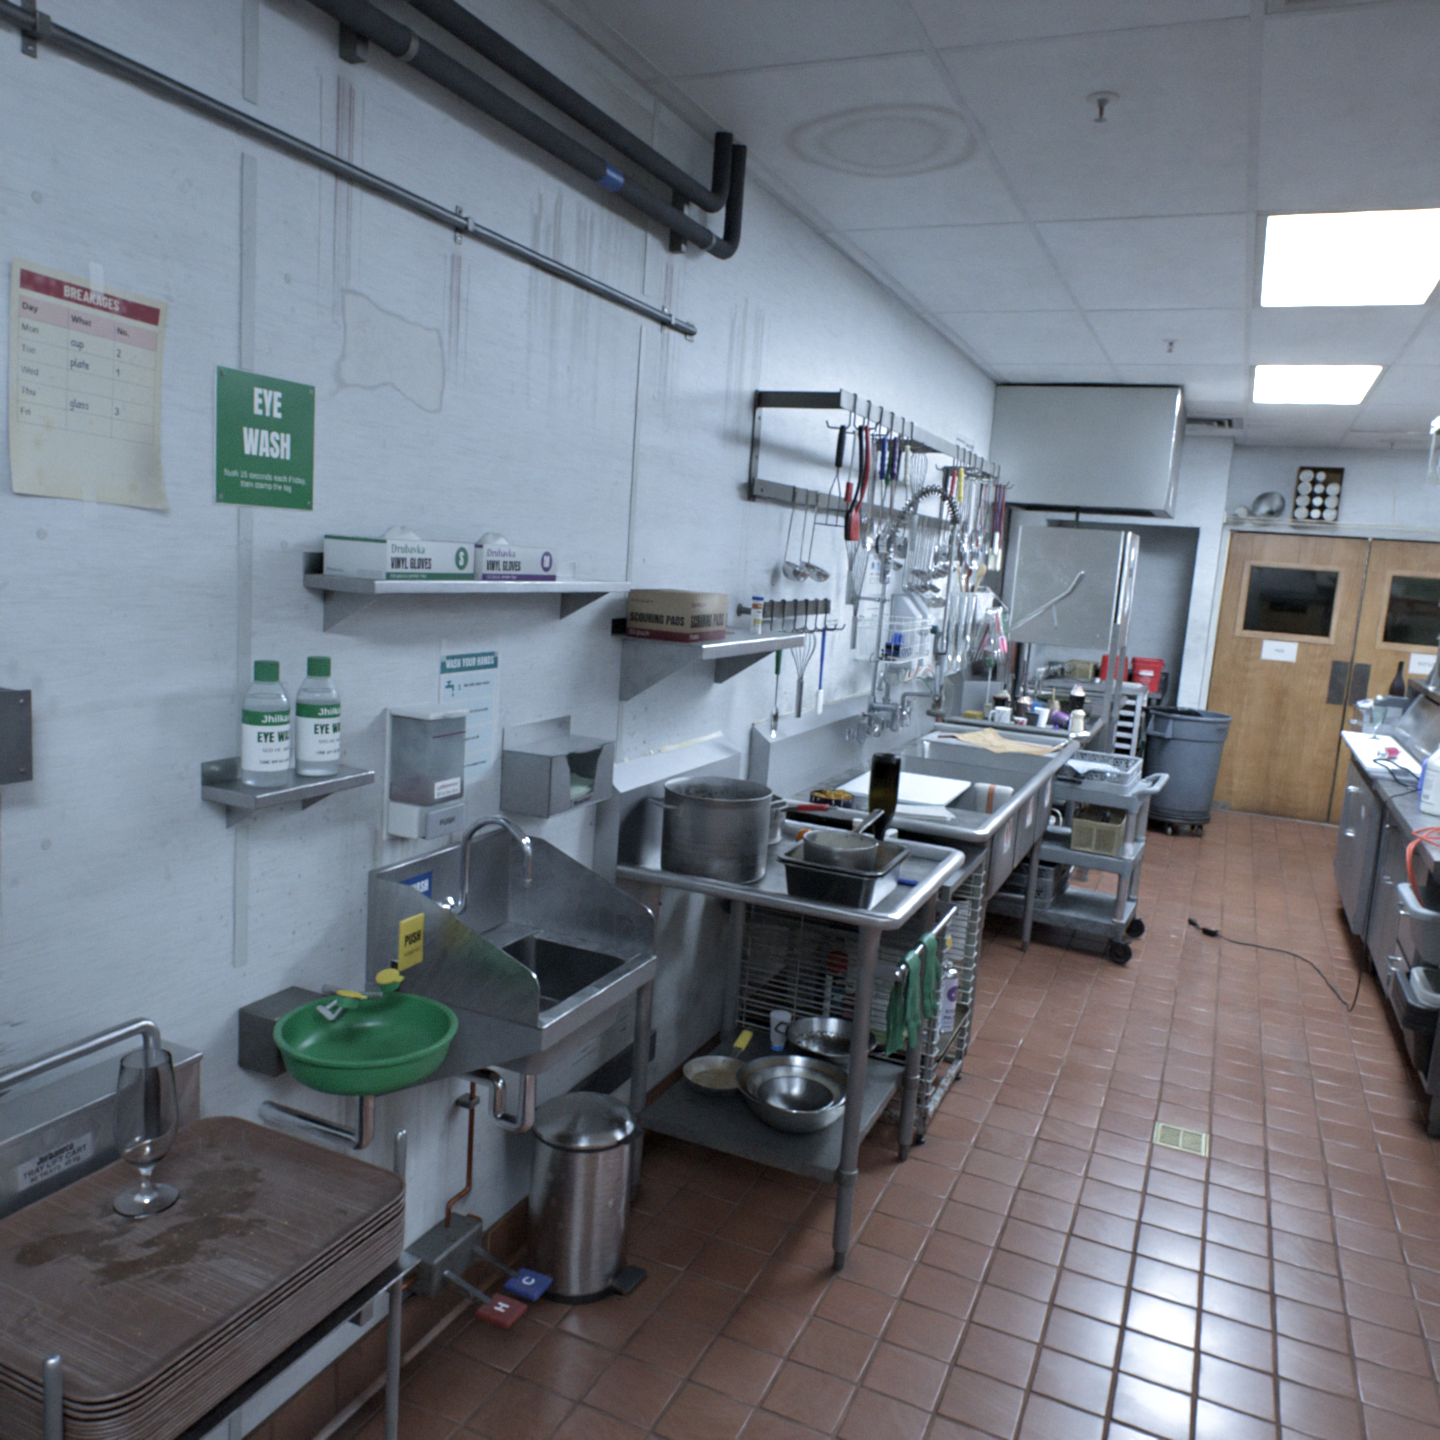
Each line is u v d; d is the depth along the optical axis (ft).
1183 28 7.141
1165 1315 8.923
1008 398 21.190
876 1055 11.337
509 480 7.752
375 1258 4.587
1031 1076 12.967
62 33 4.519
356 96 6.077
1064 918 17.191
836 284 12.981
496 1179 8.717
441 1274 7.696
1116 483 20.587
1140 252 12.118
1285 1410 7.988
